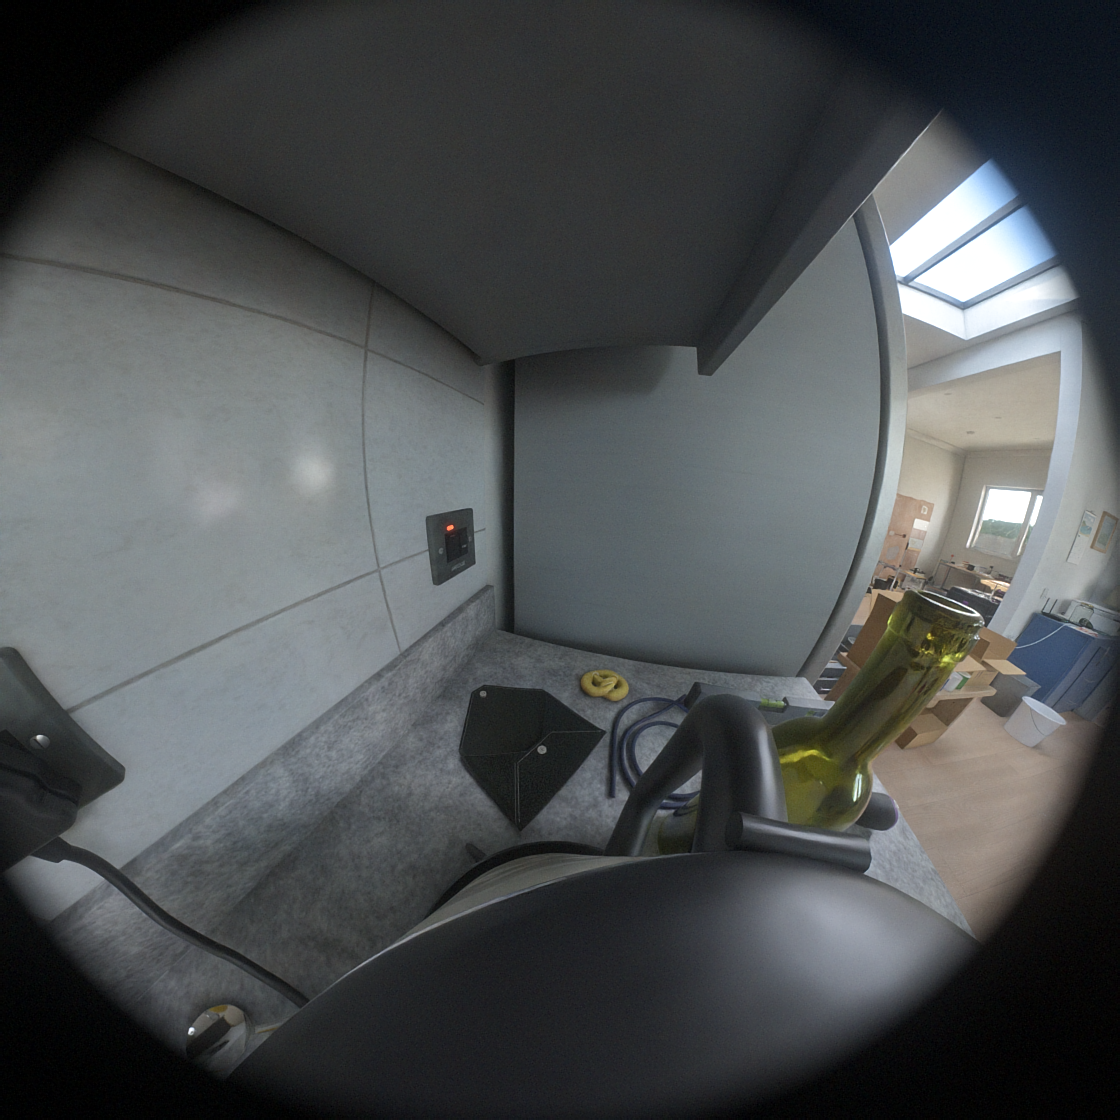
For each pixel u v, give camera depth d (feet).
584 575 1.160
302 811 0.267
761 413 0.618
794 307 0.368
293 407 0.316
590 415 0.930
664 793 0.258
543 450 1.063
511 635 1.301
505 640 1.256
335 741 0.411
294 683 0.364
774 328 0.455
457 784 0.510
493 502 1.278
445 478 0.839
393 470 0.611
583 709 0.804
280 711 0.319
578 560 1.151
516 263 0.330
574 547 1.141
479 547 1.150
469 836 0.362
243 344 0.184
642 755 0.578
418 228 0.209
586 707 0.812
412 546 0.729
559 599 1.257
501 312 0.522
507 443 1.339
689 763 0.216
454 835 0.360
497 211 0.194
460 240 0.255
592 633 1.234
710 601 0.925
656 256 0.254
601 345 0.677
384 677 0.598
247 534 0.283
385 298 0.404
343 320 0.337
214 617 0.223
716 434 0.735
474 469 1.013
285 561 0.361
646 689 0.866
